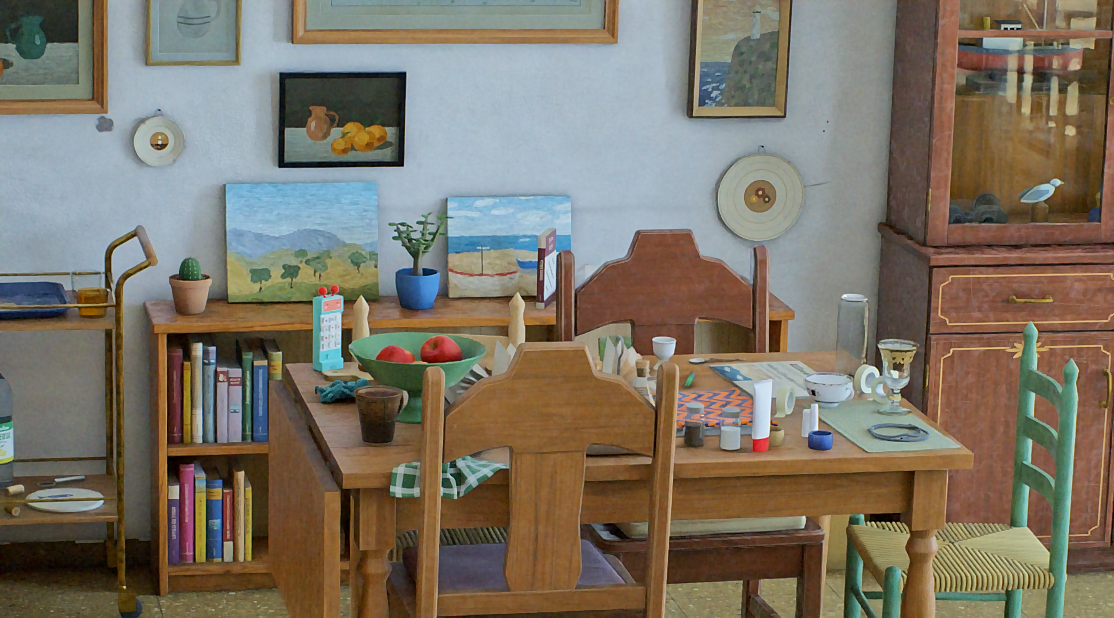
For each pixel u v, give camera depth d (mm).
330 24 7513
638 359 6008
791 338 7970
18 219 7467
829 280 7956
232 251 7550
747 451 6047
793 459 6002
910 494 6129
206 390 7447
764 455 6022
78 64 7401
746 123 7809
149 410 7649
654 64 7721
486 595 5907
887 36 7835
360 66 7562
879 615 7536
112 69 7432
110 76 7435
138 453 7669
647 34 7699
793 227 7901
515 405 5789
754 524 6571
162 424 7403
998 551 6517
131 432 7652
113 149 7478
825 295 7963
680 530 6526
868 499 6119
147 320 7595
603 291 6821
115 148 7478
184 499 7494
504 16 7601
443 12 7567
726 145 7811
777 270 7919
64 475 7572
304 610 6139
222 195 7563
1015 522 6717
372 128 7594
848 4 7793
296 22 7477
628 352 6372
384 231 7672
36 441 7605
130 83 7449
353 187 7609
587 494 5990
